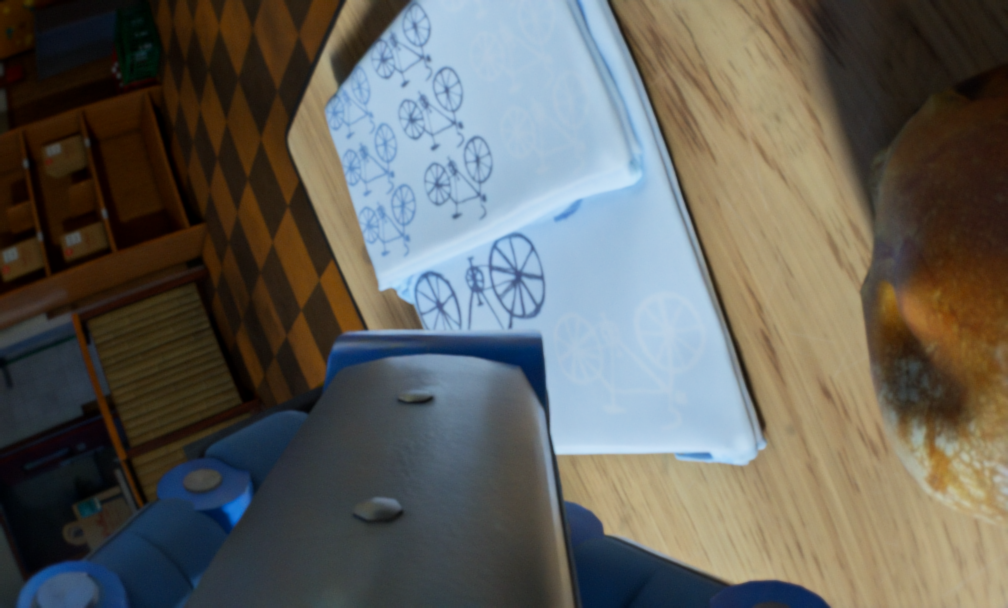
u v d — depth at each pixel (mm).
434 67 269
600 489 300
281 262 2783
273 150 2509
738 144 194
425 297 347
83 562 81
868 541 196
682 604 79
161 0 3350
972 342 100
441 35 258
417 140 299
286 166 2450
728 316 218
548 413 61
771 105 181
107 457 7601
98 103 3487
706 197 210
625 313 237
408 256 325
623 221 226
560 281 264
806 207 183
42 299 3210
